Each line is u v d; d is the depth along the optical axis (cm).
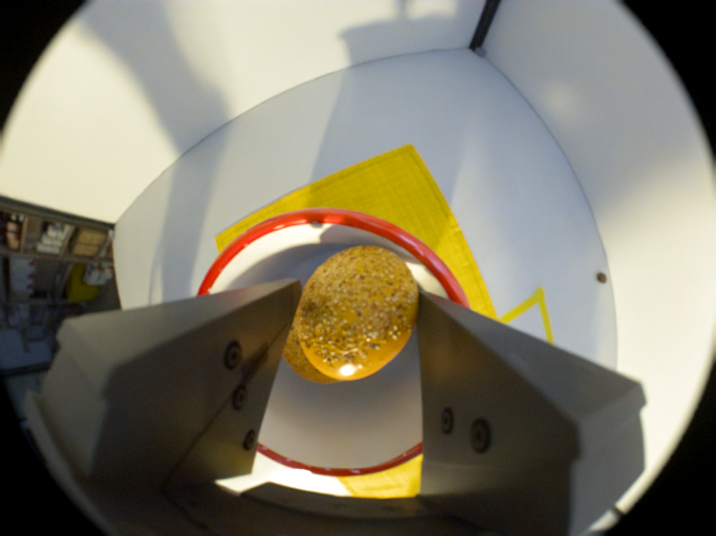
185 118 24.1
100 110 11.1
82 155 13.6
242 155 29.4
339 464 10.3
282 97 29.9
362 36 23.2
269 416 13.0
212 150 30.1
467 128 27.0
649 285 12.8
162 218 30.1
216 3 9.4
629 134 9.8
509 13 14.2
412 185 26.8
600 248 23.4
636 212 13.8
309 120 28.9
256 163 29.0
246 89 25.8
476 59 28.0
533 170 25.7
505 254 25.2
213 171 29.7
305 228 11.8
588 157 20.1
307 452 11.2
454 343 5.3
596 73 9.3
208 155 30.1
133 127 18.3
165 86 16.6
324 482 24.2
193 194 29.7
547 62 16.3
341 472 9.7
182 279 28.7
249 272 13.7
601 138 15.6
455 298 10.1
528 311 24.3
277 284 8.4
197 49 14.5
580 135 19.5
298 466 9.9
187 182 30.1
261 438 10.9
